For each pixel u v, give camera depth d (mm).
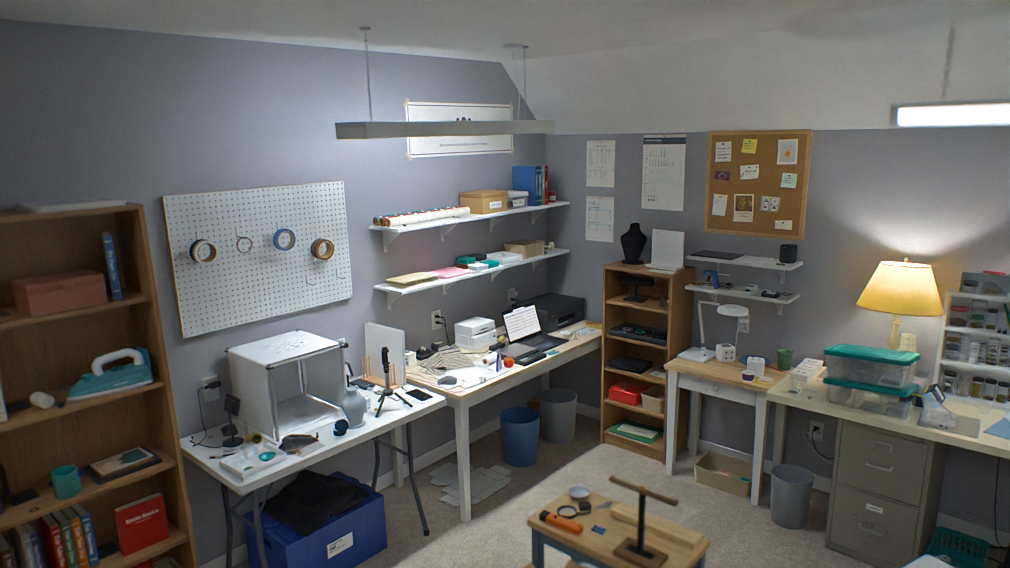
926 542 3129
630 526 2148
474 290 4214
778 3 2324
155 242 2719
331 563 3057
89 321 2553
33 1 1977
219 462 2682
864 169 3271
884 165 3210
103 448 2657
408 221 3514
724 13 2504
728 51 3222
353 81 3318
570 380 4809
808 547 3229
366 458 3740
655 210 4081
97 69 2475
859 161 3278
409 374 3605
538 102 4258
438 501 3714
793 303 3631
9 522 2238
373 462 3784
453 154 3904
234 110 2886
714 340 3988
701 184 3850
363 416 2993
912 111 1853
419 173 3730
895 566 3016
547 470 4021
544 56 3824
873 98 3065
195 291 2849
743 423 3969
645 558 1956
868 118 3172
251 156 2975
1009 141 2875
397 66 3508
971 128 2955
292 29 2621
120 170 2583
